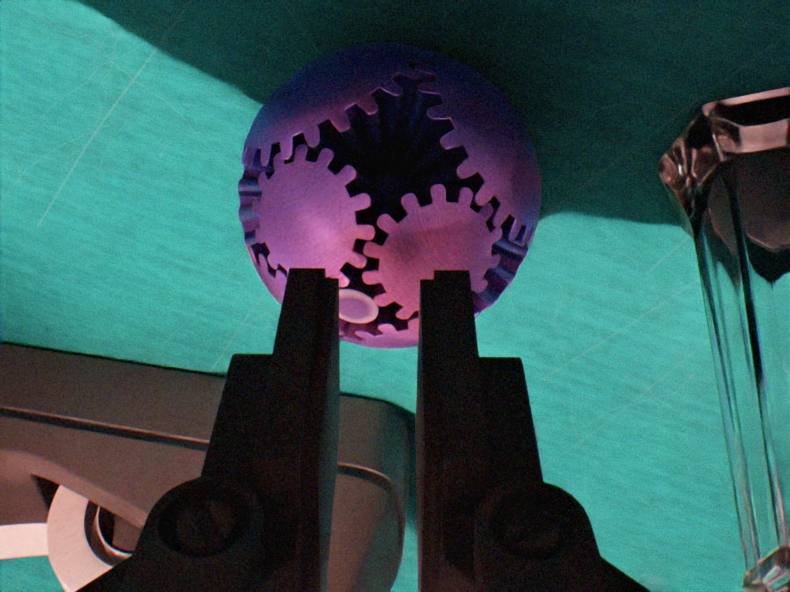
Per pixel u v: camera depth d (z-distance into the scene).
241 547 0.097
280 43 0.212
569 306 0.245
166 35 0.217
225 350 0.289
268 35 0.211
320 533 0.113
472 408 0.113
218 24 0.212
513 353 0.261
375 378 0.282
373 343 0.177
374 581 0.267
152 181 0.249
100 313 0.290
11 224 0.272
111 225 0.263
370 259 0.168
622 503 0.296
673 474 0.281
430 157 0.172
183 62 0.221
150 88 0.228
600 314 0.245
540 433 0.282
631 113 0.204
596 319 0.246
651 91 0.200
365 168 0.184
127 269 0.274
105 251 0.271
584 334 0.251
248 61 0.217
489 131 0.173
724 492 0.281
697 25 0.188
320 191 0.165
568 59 0.199
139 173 0.248
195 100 0.228
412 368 0.275
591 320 0.247
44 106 0.240
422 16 0.200
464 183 0.173
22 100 0.240
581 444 0.281
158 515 0.100
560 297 0.244
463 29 0.200
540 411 0.275
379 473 0.268
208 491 0.105
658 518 0.297
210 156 0.238
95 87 0.232
